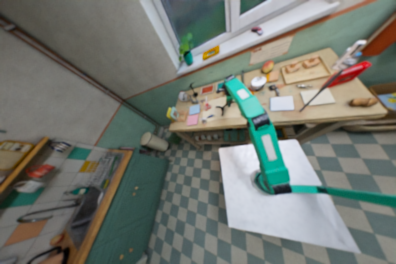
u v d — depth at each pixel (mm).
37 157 841
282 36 607
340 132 1012
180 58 790
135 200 1148
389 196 237
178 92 1193
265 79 656
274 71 694
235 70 845
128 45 781
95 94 1209
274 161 366
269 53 695
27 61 811
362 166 858
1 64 719
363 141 918
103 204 859
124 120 1524
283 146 638
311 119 497
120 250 986
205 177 1421
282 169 362
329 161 957
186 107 1000
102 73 1086
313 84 561
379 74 721
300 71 627
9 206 728
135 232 1131
